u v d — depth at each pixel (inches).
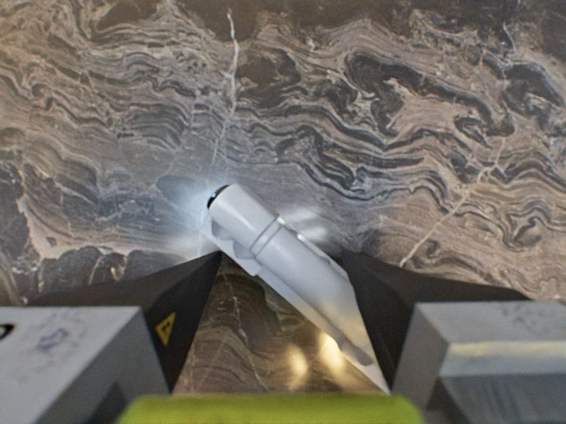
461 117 5.21
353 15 5.29
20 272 4.61
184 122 4.96
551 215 5.13
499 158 5.17
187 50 5.07
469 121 5.21
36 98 4.87
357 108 5.13
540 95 5.32
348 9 5.29
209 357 4.64
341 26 5.25
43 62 4.93
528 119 5.27
